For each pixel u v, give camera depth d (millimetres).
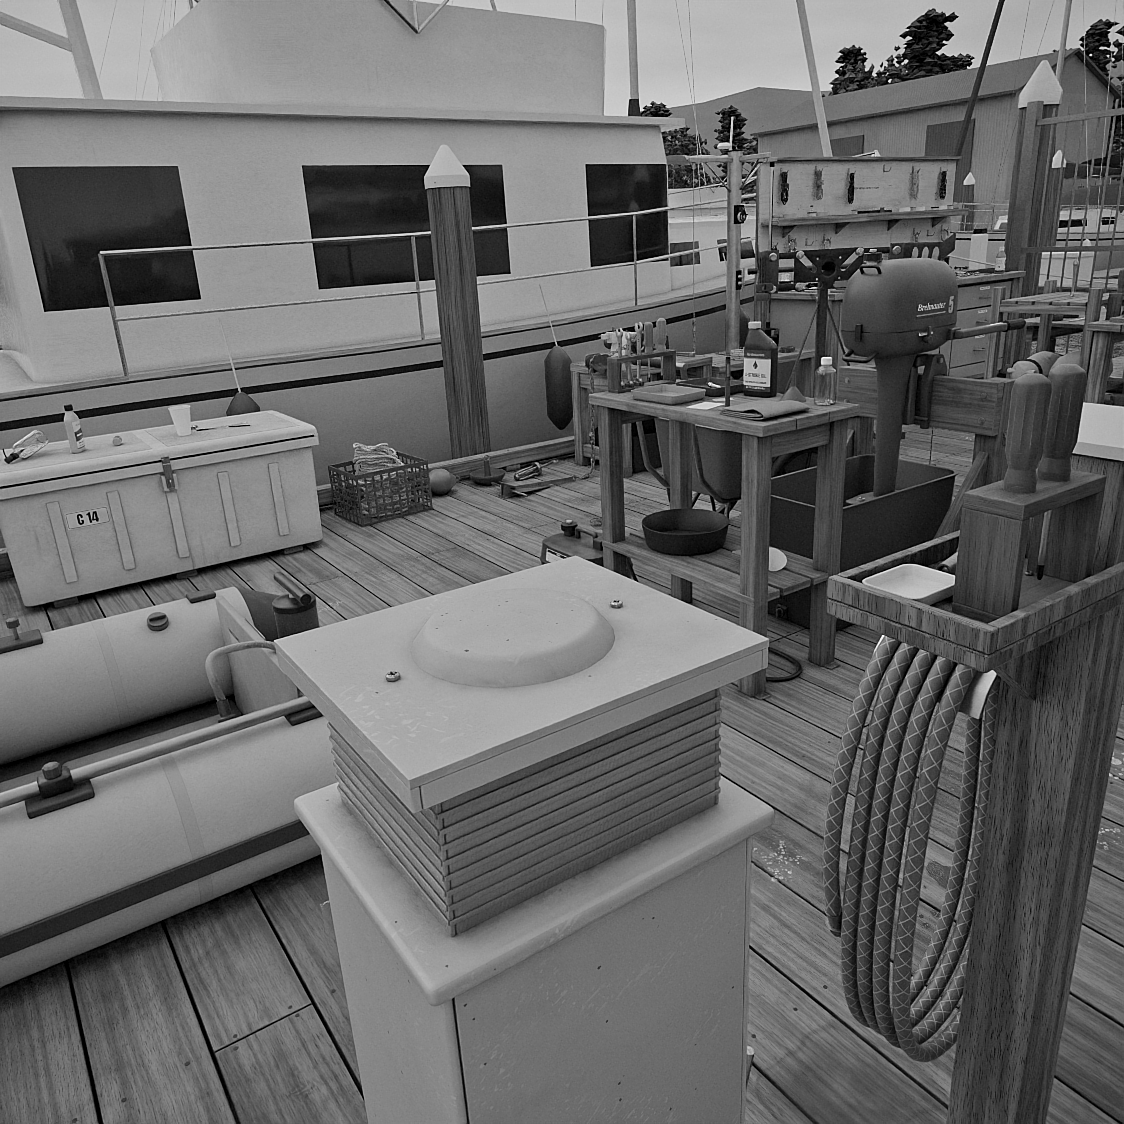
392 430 6253
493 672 571
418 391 6167
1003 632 753
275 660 2261
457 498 5039
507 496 4995
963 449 5464
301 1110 1504
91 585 3801
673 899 636
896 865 1079
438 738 514
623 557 3202
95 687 2568
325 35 5816
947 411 3230
